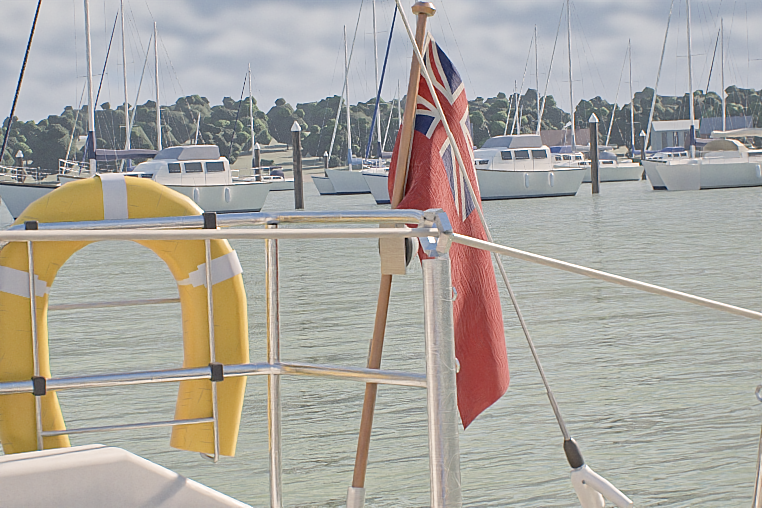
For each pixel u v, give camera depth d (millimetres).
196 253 3674
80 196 3598
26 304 3564
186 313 3700
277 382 3675
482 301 3708
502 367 3737
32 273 3548
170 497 3434
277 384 3675
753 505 2733
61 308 3681
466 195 3688
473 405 3695
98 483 3355
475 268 3699
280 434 3687
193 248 3671
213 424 3676
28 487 3280
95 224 3566
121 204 3622
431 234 1310
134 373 3600
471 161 3710
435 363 1310
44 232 1109
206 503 3475
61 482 3316
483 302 3710
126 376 3591
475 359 3700
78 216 3595
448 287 1311
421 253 3565
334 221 3519
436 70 3686
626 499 2895
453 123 3674
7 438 3567
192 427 3678
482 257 3713
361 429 3569
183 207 3666
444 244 1304
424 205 3577
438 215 1305
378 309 3588
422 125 3652
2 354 3552
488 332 3715
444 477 1312
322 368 3568
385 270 3454
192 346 3688
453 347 1314
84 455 3354
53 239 1113
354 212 3471
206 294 3681
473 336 3697
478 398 3703
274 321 3665
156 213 3646
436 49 3682
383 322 3585
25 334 3564
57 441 3589
